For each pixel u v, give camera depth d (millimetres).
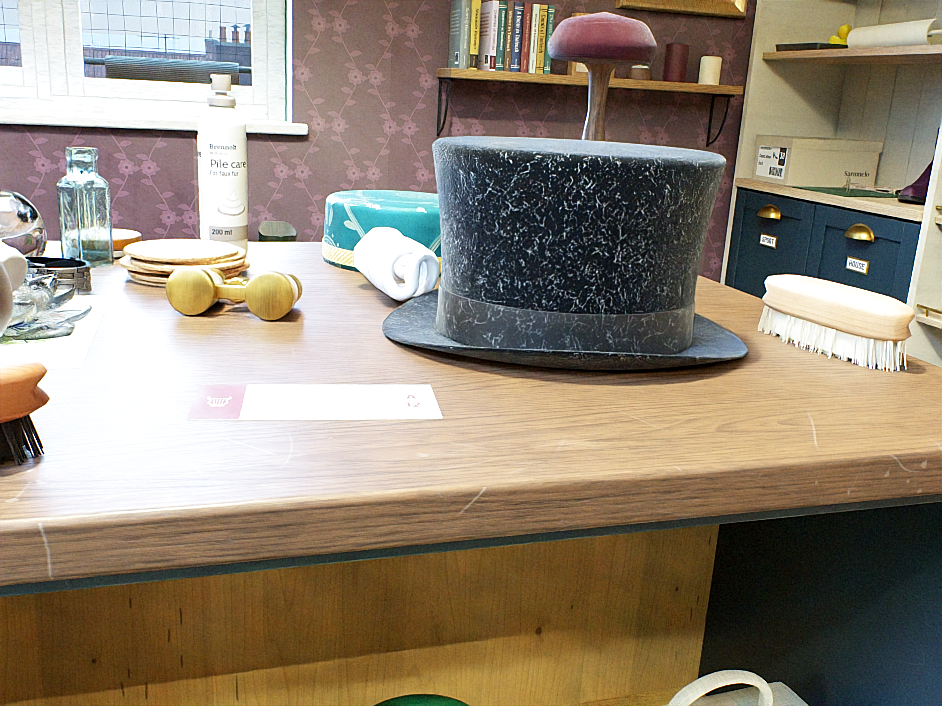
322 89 2466
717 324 752
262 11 2519
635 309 631
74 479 413
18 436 430
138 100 2483
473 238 635
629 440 497
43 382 539
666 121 2790
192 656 785
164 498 399
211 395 530
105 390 531
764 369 647
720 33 2762
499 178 605
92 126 2298
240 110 2568
